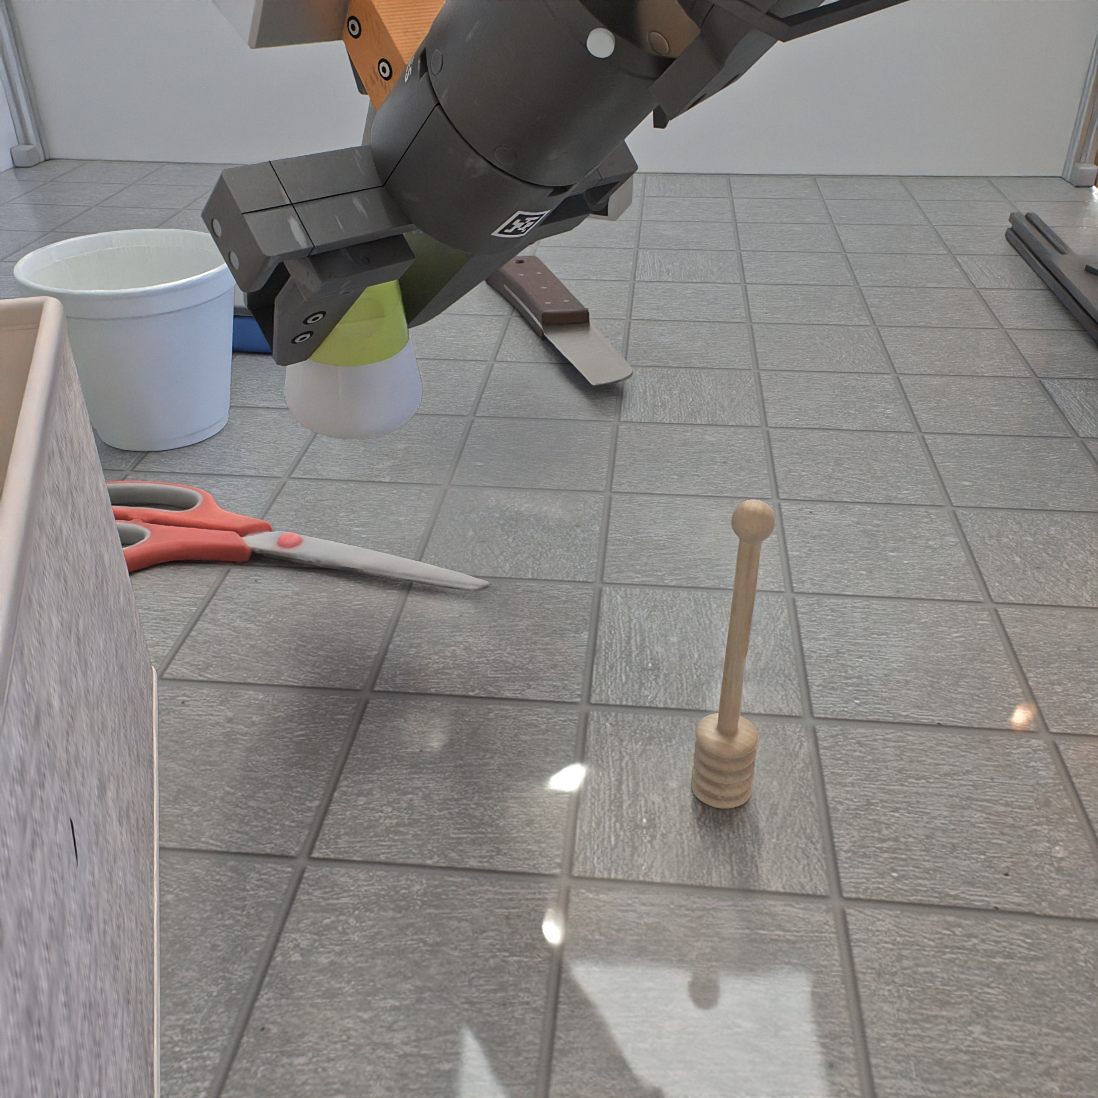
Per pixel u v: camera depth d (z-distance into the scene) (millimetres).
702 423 613
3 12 1072
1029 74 1029
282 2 307
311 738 393
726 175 1096
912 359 690
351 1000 303
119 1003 251
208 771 380
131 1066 254
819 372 673
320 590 474
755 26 227
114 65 1105
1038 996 304
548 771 378
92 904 239
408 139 304
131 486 531
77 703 259
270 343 389
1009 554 495
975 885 336
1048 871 341
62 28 1092
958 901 331
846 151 1079
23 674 211
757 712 404
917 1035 294
